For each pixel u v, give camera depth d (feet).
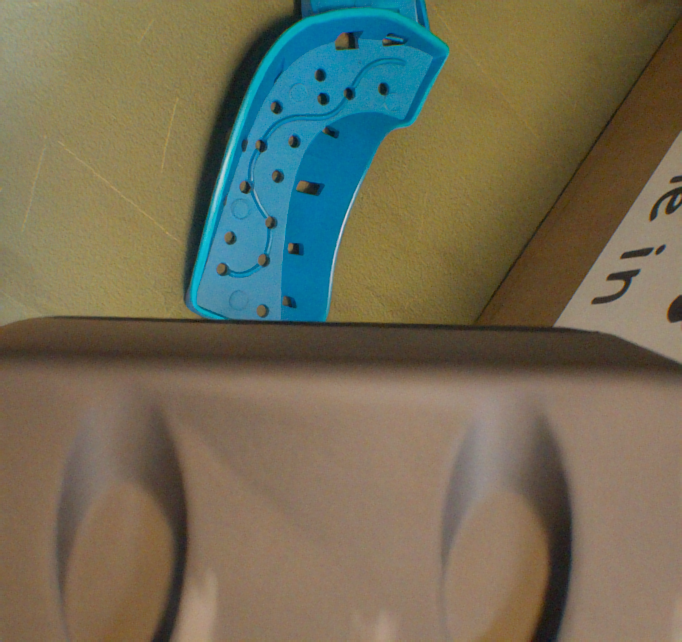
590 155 1.322
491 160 1.300
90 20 1.192
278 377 0.257
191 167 1.214
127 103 1.199
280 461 0.258
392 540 0.259
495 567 0.266
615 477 0.258
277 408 0.257
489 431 0.260
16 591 0.258
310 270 1.212
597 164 1.300
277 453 0.258
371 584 0.259
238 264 1.214
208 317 1.204
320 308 1.209
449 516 0.262
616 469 0.258
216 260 1.209
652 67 1.339
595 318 1.131
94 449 0.260
